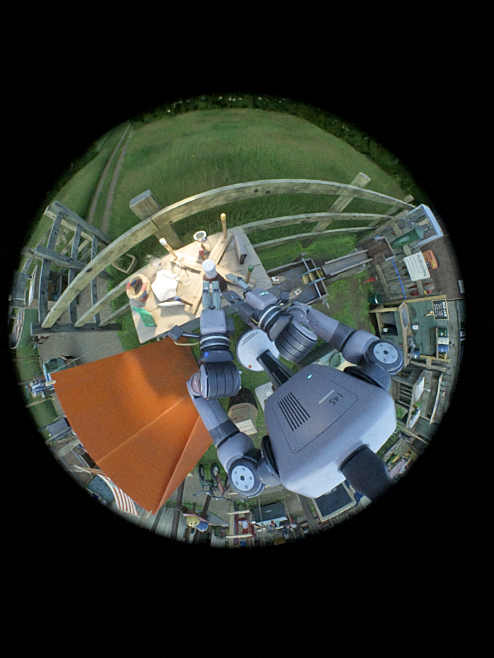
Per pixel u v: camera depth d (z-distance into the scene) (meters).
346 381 0.192
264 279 0.565
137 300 0.525
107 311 1.468
